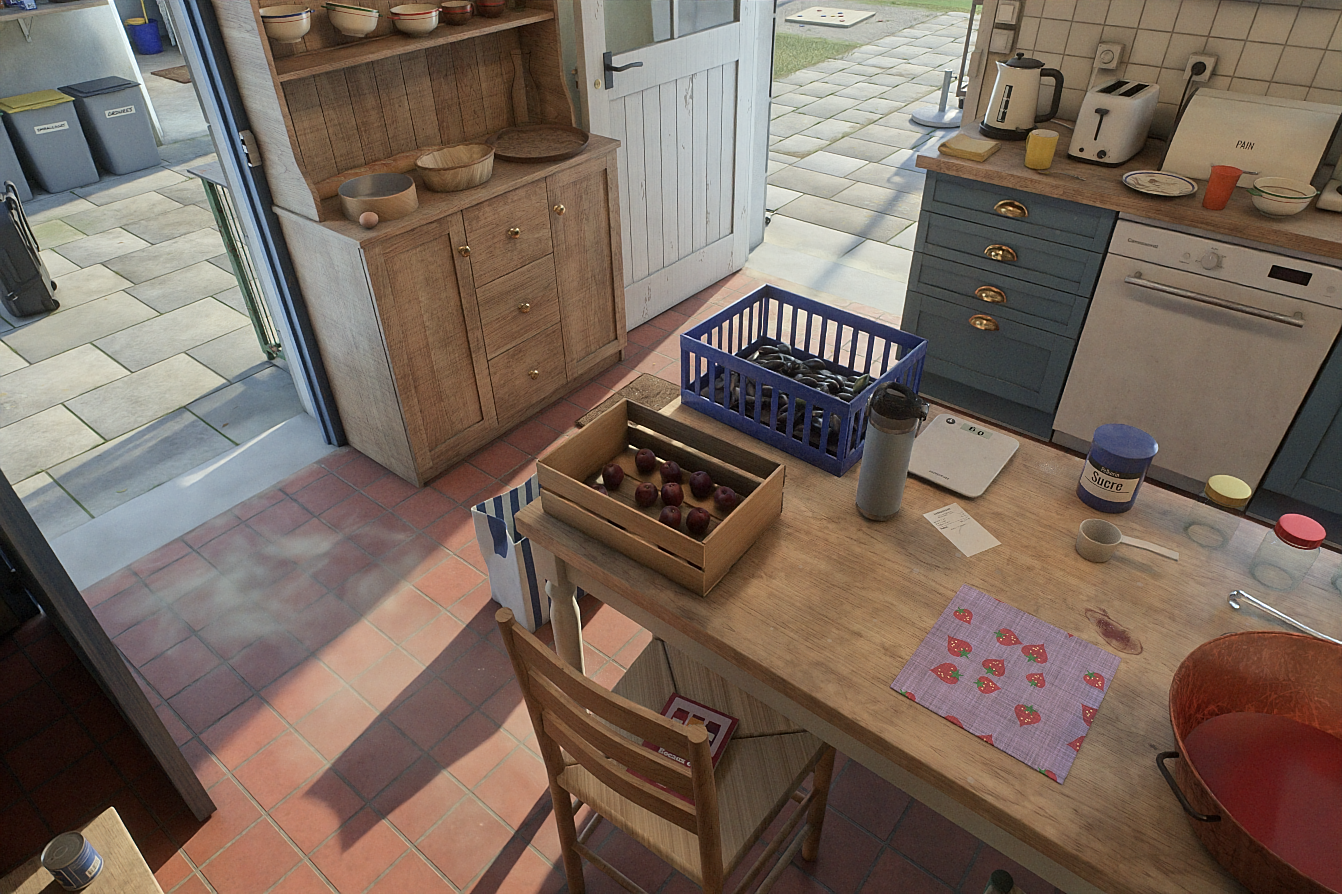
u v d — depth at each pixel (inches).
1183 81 103.09
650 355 135.82
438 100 108.56
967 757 44.90
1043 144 96.64
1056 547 57.34
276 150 90.91
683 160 135.75
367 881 69.88
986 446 65.23
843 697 48.04
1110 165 98.30
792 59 290.02
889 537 58.39
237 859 71.53
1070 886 44.45
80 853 59.01
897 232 172.77
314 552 100.99
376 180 97.60
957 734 46.02
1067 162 100.39
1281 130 90.49
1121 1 103.15
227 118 91.35
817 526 59.40
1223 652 44.21
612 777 49.92
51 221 185.10
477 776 77.29
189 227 181.10
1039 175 97.11
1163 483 108.48
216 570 98.89
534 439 118.31
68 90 198.67
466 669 86.91
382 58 100.50
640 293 139.95
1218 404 96.54
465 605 93.89
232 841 72.79
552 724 52.44
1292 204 83.86
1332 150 97.29
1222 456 99.06
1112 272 96.91
